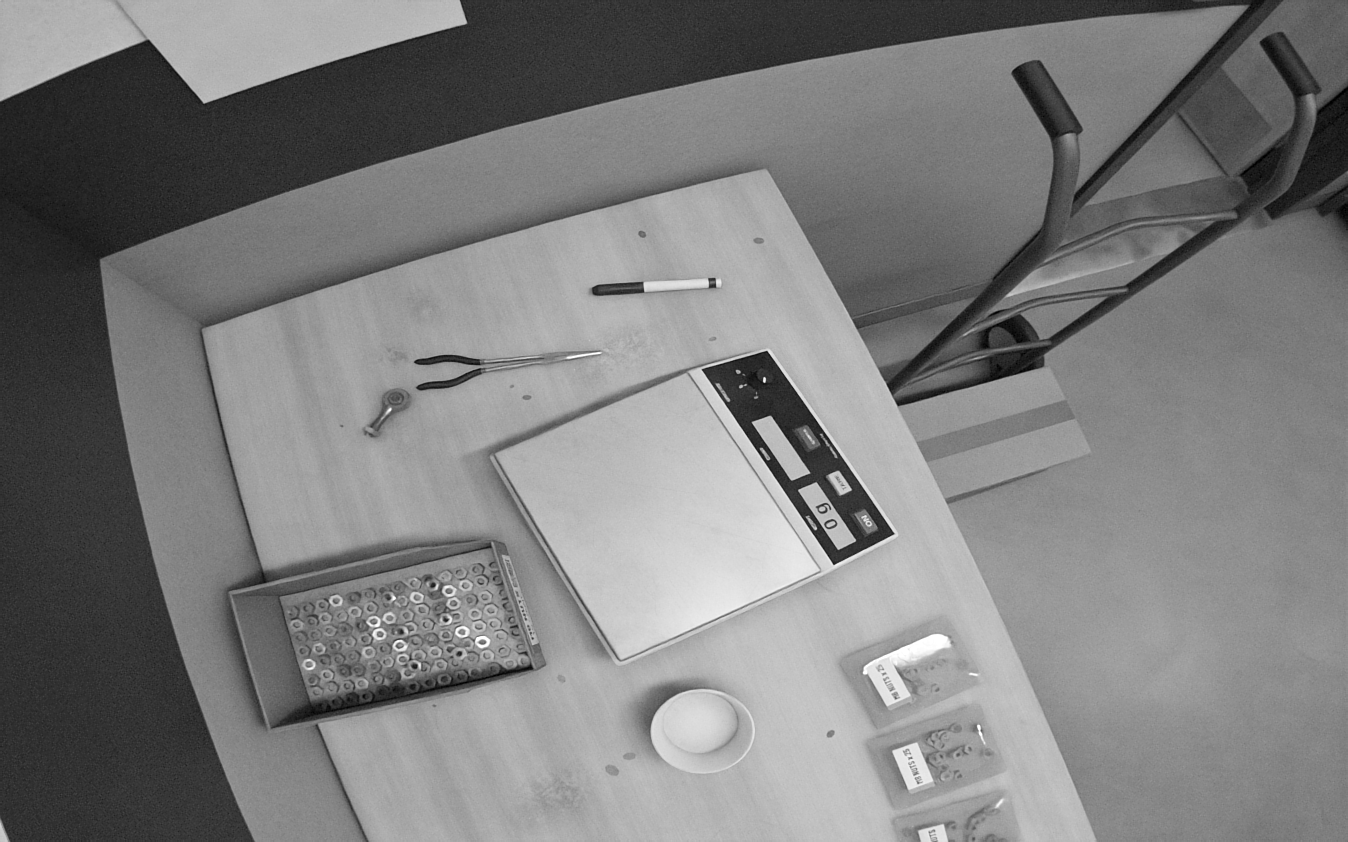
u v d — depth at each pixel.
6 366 0.488
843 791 0.736
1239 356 1.840
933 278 1.626
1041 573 1.686
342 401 0.831
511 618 0.748
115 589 0.529
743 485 0.734
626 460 0.737
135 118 0.519
